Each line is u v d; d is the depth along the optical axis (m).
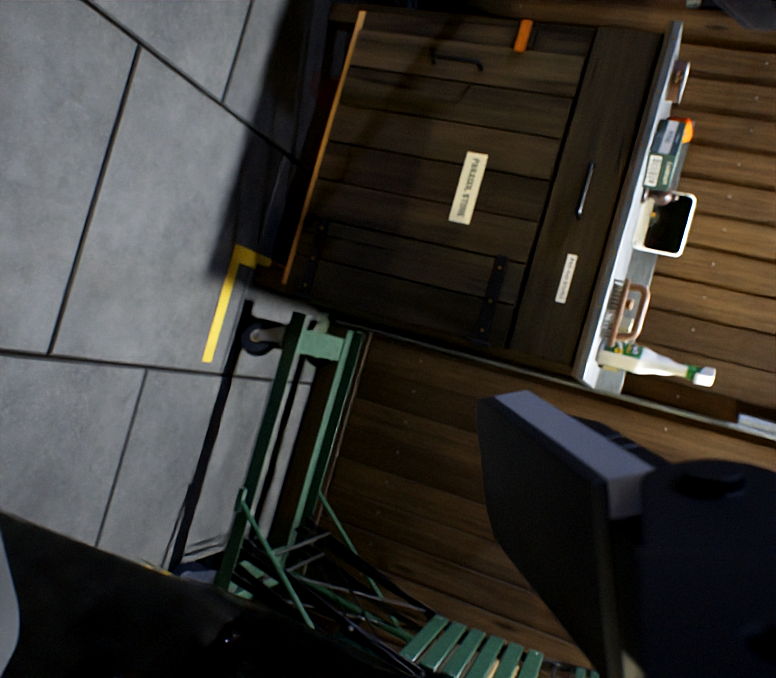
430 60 1.797
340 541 2.375
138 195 1.448
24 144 1.173
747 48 2.166
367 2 2.132
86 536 1.566
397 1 2.298
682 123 1.754
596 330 1.612
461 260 1.739
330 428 2.301
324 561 2.239
